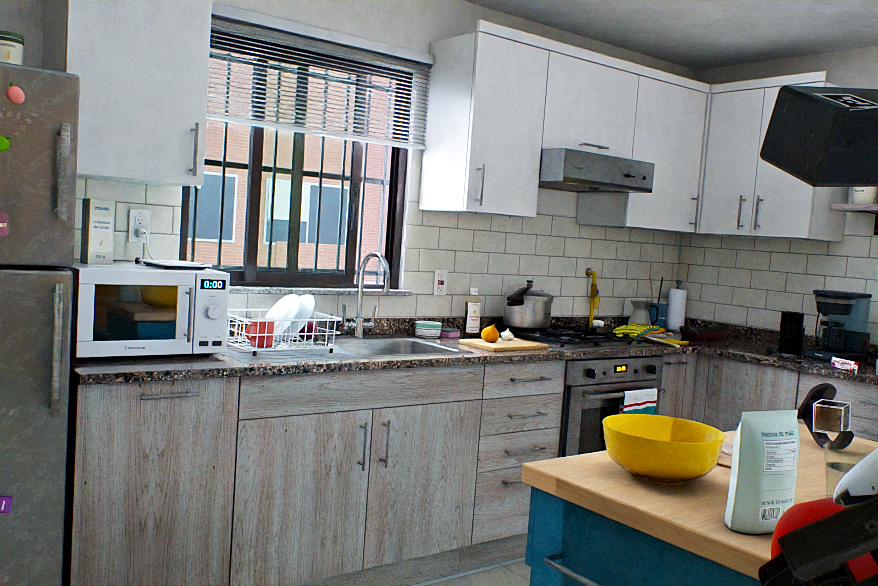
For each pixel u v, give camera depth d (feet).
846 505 0.899
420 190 11.694
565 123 11.822
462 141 10.938
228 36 9.917
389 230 11.886
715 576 4.361
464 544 10.376
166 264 8.400
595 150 12.258
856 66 12.927
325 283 11.084
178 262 8.820
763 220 12.969
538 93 11.443
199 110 8.574
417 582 10.249
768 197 12.904
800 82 12.484
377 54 11.026
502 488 10.679
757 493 4.353
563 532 5.253
